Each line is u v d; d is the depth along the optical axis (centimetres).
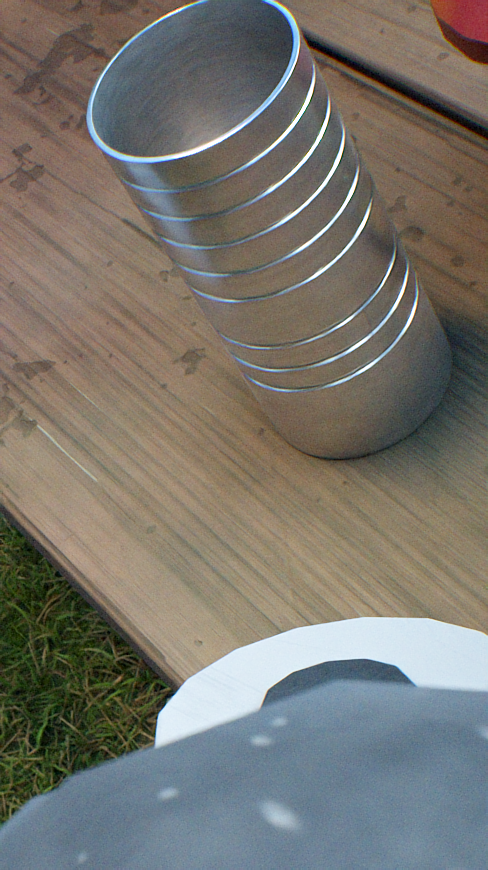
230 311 30.2
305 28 40.4
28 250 41.1
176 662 32.9
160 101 30.0
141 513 35.2
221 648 32.6
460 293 34.0
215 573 33.5
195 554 34.0
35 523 36.5
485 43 28.5
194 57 29.6
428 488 32.0
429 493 32.0
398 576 31.4
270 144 27.0
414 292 31.3
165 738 11.3
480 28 28.5
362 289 29.9
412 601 31.0
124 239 39.6
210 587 33.4
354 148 28.9
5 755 144.4
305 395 31.7
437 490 31.9
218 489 34.5
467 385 32.8
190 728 11.3
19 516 37.0
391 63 38.3
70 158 42.1
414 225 35.4
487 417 32.2
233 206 27.7
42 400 38.3
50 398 38.2
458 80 37.0
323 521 32.8
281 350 30.7
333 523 32.7
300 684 11.4
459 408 32.6
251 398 35.3
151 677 141.2
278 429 33.9
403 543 31.7
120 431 36.6
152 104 29.9
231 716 11.3
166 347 37.2
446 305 34.0
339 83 38.7
